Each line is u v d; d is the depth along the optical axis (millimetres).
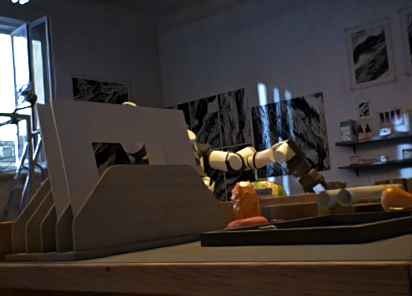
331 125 7053
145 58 8783
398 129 6507
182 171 1124
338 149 6986
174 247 982
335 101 7023
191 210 1128
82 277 821
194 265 685
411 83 6419
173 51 8817
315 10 7224
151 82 8811
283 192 2146
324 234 770
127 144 2440
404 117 6464
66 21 7729
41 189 1085
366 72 6765
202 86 8423
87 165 1004
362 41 6805
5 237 1047
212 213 1175
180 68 8715
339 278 561
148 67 8806
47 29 6928
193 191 1140
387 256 573
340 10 7000
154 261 757
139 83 8613
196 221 1135
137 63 8638
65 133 993
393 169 6537
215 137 8242
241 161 2670
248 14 7902
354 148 6844
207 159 2844
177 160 1183
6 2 7065
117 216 984
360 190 1712
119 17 8424
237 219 1422
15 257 1003
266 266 617
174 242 1067
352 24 6894
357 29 6850
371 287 540
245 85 7915
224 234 906
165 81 8918
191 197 1133
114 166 994
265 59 7706
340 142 6695
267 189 1860
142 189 1037
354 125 6708
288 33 7477
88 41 7972
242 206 1408
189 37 8606
